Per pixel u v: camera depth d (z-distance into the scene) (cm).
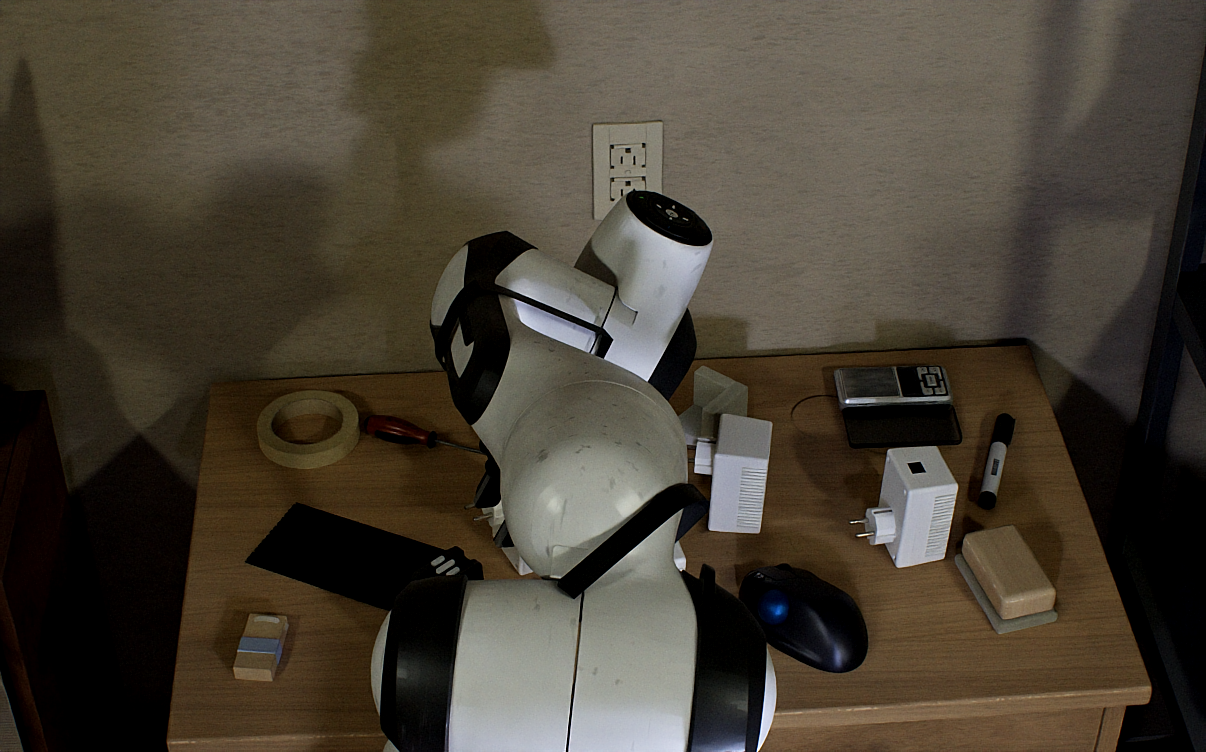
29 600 198.7
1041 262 216.8
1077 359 225.3
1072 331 222.8
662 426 118.2
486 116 201.9
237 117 200.2
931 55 200.3
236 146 202.2
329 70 197.6
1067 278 218.3
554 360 124.8
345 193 206.5
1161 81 203.4
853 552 195.8
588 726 107.2
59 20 192.2
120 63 195.5
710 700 107.3
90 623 227.4
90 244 208.3
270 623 187.0
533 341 127.5
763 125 204.3
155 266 210.6
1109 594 190.6
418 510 201.4
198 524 200.1
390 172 205.2
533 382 123.7
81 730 219.1
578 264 152.2
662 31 197.1
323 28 194.7
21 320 213.7
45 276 210.5
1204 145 206.1
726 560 195.2
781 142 205.7
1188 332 210.1
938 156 207.7
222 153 202.6
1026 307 220.4
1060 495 201.7
